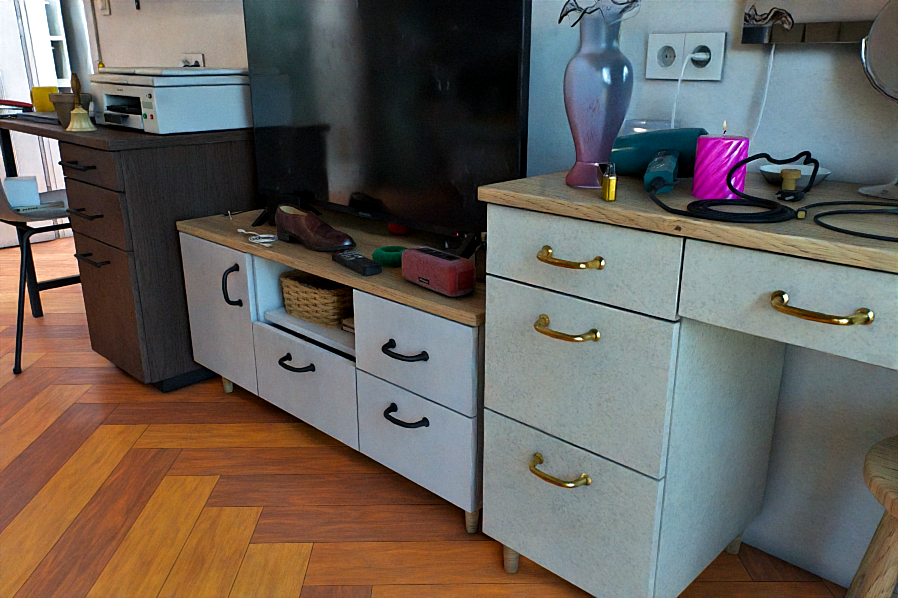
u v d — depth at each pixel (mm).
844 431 1365
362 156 1800
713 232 961
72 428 2033
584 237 1116
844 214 1009
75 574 1467
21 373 2382
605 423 1167
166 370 2212
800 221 968
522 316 1238
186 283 2134
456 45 1516
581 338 1124
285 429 2025
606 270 1102
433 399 1481
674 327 1046
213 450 1919
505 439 1333
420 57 1593
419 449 1549
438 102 1586
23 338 2672
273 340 1866
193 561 1502
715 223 959
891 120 1203
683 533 1231
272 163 2077
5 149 2683
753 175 1332
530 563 1494
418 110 1633
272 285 1932
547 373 1228
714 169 1096
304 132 1941
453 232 1642
